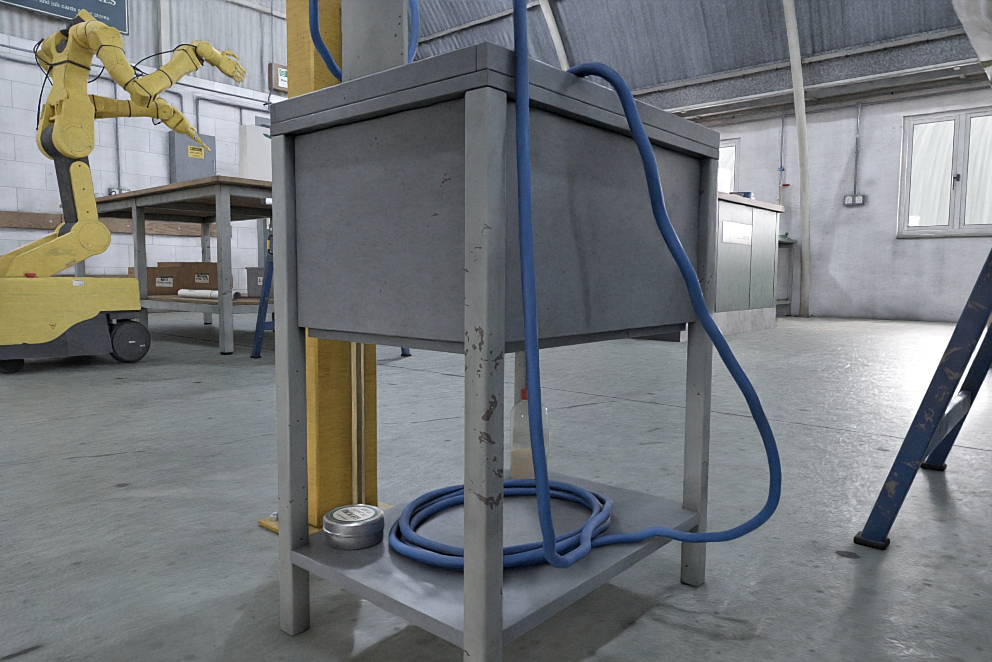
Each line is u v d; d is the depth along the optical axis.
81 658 0.712
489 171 0.532
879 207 6.500
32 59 5.914
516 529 0.812
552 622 0.792
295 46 1.020
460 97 0.562
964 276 6.092
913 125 6.331
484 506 0.553
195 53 3.036
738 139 7.388
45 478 1.331
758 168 7.222
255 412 1.976
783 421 1.902
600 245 0.683
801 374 2.821
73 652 0.723
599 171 0.673
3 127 5.786
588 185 0.660
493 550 0.563
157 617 0.797
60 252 2.904
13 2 5.786
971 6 0.953
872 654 0.729
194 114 7.000
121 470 1.388
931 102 6.180
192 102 6.978
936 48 5.683
